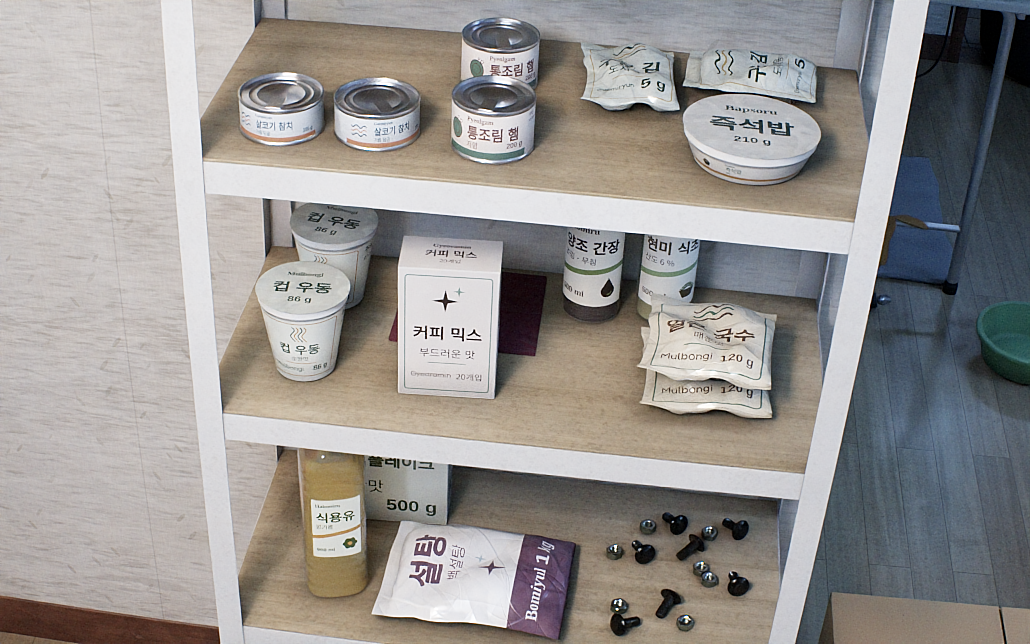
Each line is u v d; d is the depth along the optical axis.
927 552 2.688
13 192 1.953
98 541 2.299
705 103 1.539
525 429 1.661
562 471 1.656
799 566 1.693
